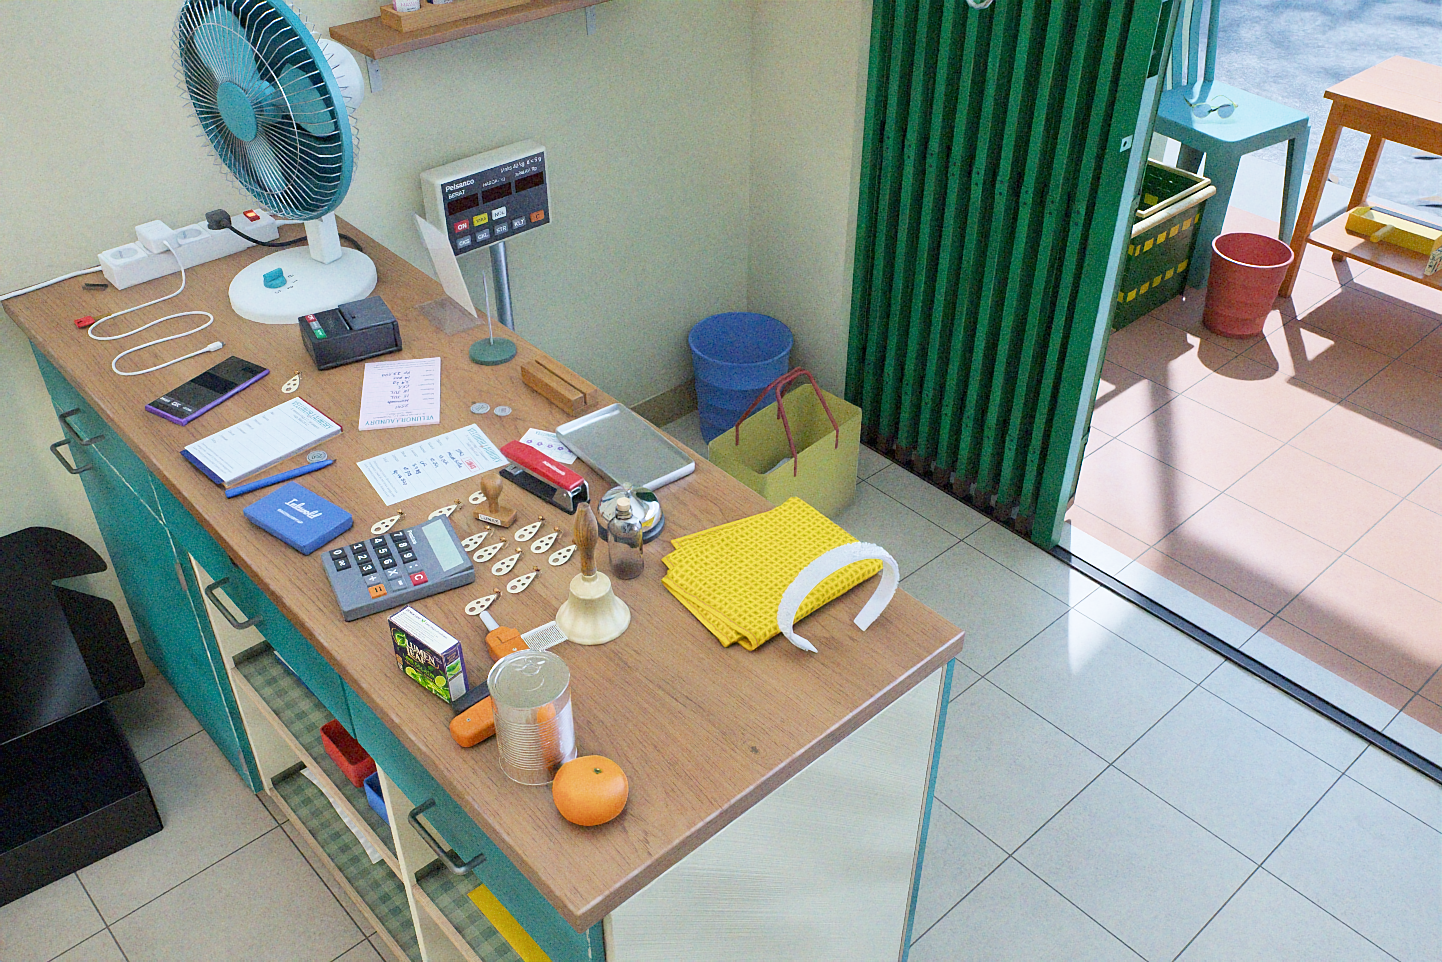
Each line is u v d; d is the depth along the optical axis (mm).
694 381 3233
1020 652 2597
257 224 2115
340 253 2024
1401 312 3729
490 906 1675
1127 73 2221
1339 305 3759
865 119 2730
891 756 1423
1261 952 2059
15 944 2050
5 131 1902
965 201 2664
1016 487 2892
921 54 2547
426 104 2362
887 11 2591
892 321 2921
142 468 1791
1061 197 2445
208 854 2190
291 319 1924
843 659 1372
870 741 1368
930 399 2930
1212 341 3588
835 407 2889
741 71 2868
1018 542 2876
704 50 2765
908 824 1549
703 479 1626
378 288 2017
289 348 1871
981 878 2165
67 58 1915
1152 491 3032
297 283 1966
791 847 1353
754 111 2934
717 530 1540
